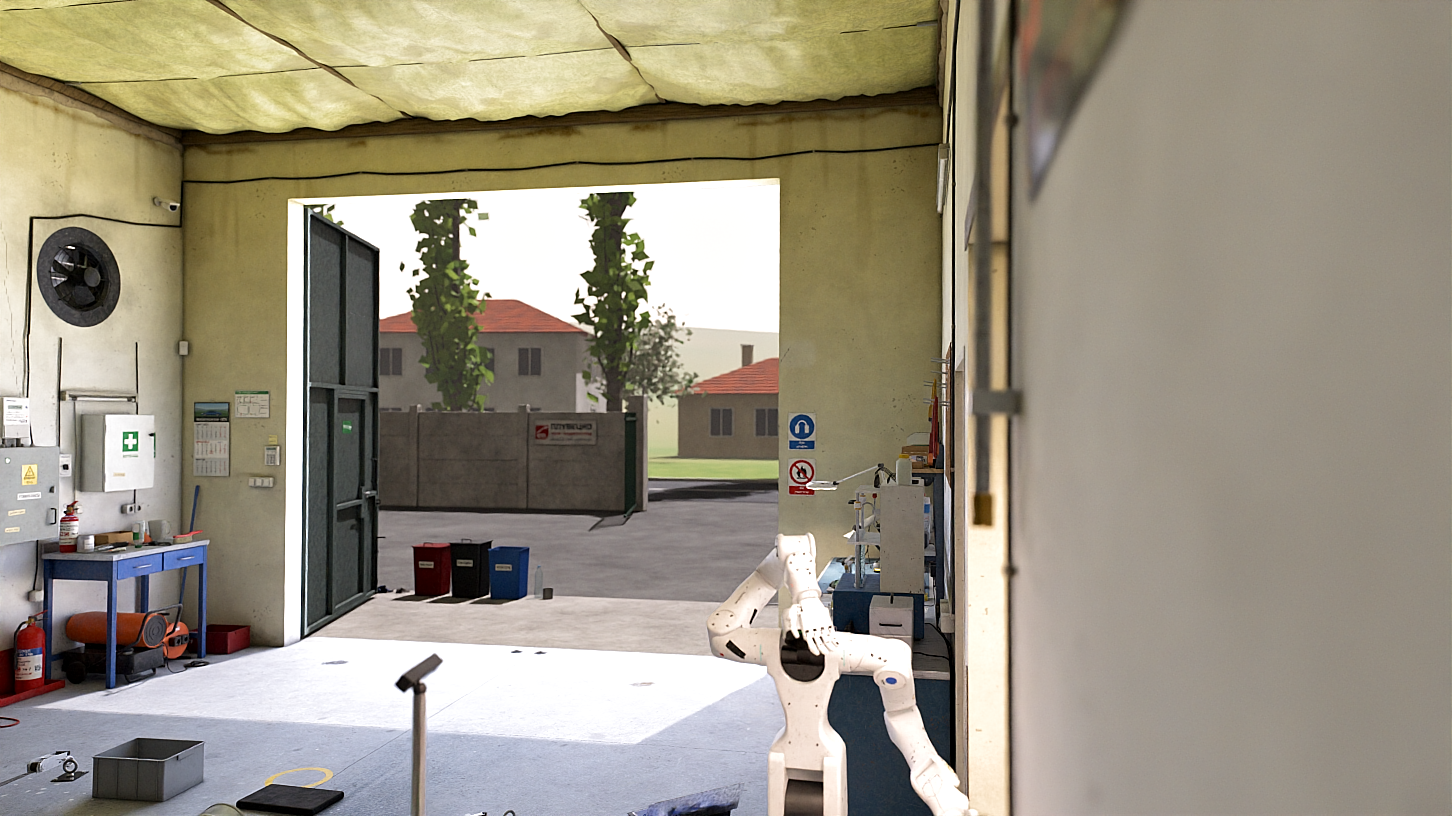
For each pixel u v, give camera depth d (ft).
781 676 8.839
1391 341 0.765
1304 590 0.938
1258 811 1.074
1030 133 3.053
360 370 32.483
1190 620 1.338
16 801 16.139
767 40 19.045
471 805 15.773
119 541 24.027
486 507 67.223
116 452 24.312
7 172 22.297
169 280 26.869
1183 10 1.388
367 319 33.195
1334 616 0.871
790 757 8.908
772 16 18.010
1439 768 0.700
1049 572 2.859
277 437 26.721
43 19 19.494
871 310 23.591
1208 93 1.260
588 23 19.498
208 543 25.571
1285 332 0.986
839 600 14.227
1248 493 1.097
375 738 19.053
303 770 17.368
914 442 21.899
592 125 25.038
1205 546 1.265
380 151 26.204
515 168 25.389
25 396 22.694
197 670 24.221
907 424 23.395
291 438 26.863
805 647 8.859
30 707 21.282
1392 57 0.769
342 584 30.872
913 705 9.294
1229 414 1.165
